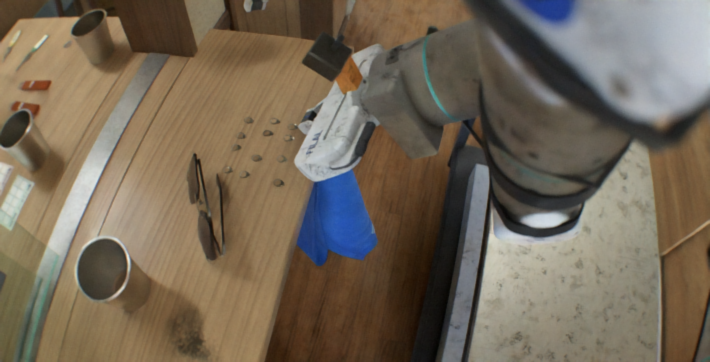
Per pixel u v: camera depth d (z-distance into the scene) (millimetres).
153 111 598
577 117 167
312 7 1654
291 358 1279
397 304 1400
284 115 606
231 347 438
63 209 497
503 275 655
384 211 1576
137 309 443
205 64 652
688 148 1341
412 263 1478
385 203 1591
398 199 1603
